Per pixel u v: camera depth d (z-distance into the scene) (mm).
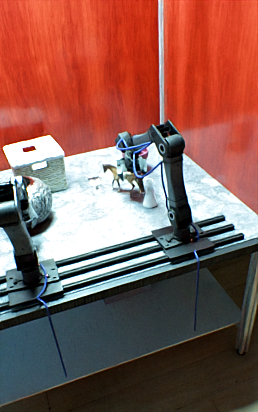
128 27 1952
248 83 1431
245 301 1768
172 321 1915
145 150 1973
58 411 1820
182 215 1382
